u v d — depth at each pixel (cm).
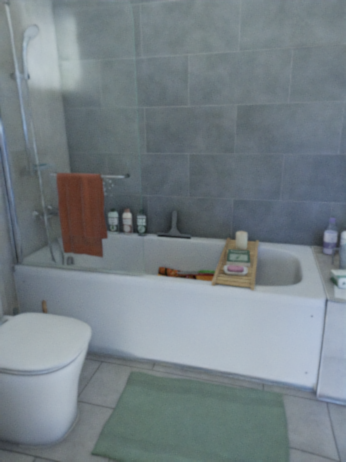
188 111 223.8
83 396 179.5
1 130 183.9
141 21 216.5
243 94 212.5
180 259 246.1
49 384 139.5
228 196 232.2
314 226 223.0
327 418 164.6
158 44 217.6
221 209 235.9
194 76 217.1
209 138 225.0
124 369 197.9
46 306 189.9
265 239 233.7
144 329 193.9
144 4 213.4
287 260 219.0
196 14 207.4
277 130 213.0
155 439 154.2
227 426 159.9
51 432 152.1
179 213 244.8
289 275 217.4
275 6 195.8
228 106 216.7
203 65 214.0
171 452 148.0
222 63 210.9
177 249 245.0
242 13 200.9
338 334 163.7
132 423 162.4
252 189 226.7
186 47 213.8
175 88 222.1
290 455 147.3
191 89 219.7
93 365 201.6
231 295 172.6
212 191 234.1
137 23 217.5
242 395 176.9
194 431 157.7
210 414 166.4
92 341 206.0
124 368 198.6
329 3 189.2
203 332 184.4
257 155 220.1
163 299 185.4
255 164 221.9
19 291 210.1
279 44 200.3
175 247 245.1
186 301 182.0
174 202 243.5
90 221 177.8
